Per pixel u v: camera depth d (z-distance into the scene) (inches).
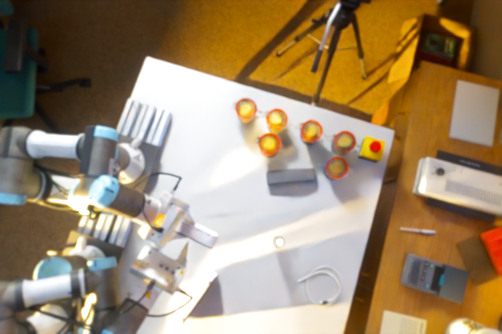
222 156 49.80
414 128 53.72
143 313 30.83
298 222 48.31
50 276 37.40
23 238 79.06
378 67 86.43
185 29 87.84
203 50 86.91
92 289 32.10
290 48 87.13
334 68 86.31
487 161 52.92
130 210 29.43
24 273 77.78
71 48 86.83
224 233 48.01
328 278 47.09
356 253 47.66
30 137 31.94
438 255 50.55
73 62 86.21
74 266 39.15
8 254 78.45
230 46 87.13
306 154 49.91
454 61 84.42
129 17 88.32
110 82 85.39
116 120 83.79
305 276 47.12
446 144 53.33
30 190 32.96
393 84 85.71
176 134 50.30
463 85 54.78
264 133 50.39
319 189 49.09
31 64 67.39
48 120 79.68
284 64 86.41
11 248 78.67
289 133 50.41
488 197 48.92
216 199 48.78
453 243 50.85
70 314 36.98
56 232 79.32
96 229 46.43
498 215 50.19
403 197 51.93
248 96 51.31
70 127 83.44
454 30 80.66
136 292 31.28
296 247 47.75
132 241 47.76
